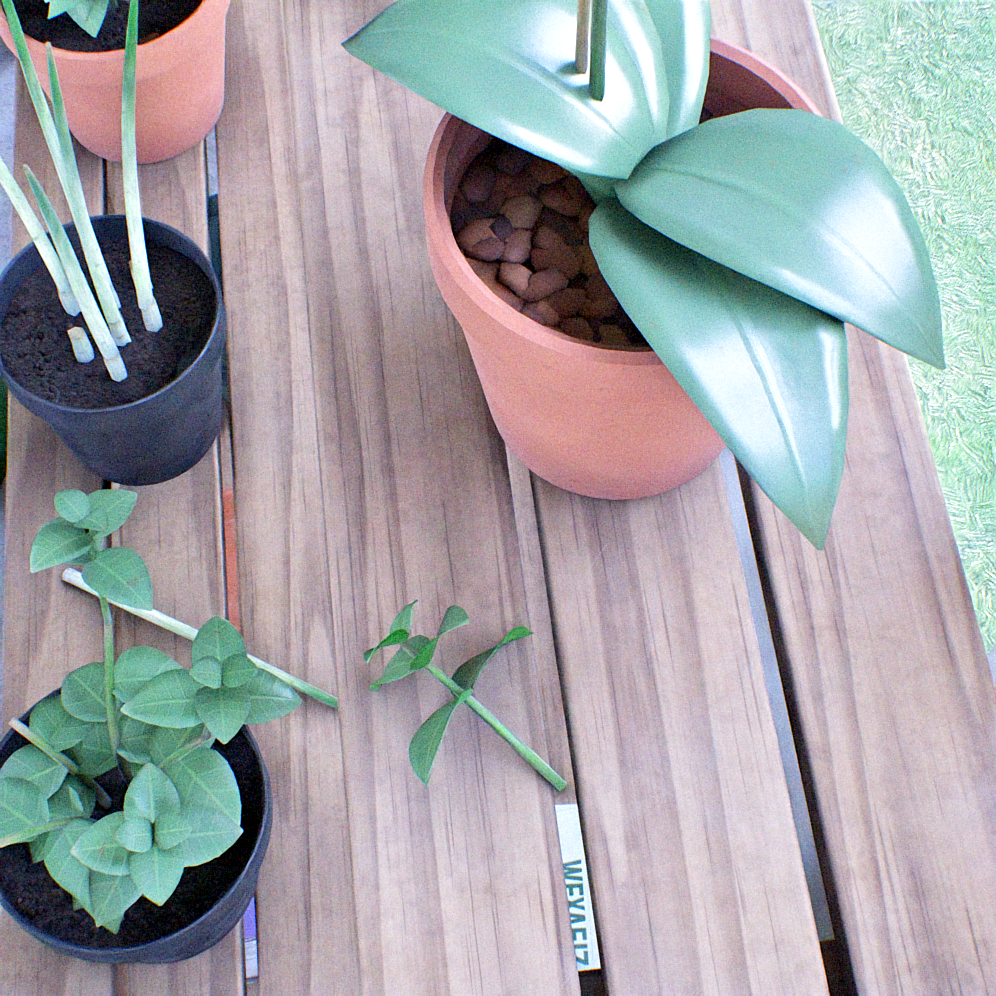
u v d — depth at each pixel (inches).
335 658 21.44
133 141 31.64
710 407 16.77
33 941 34.69
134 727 30.61
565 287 19.32
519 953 19.65
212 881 31.35
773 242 17.21
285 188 43.54
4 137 65.55
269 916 34.86
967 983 19.41
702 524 22.19
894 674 21.18
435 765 20.71
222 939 34.65
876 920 19.76
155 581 38.42
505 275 19.39
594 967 37.22
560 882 20.04
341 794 36.04
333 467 22.66
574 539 22.11
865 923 19.75
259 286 42.14
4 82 66.83
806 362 17.03
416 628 21.56
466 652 21.40
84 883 29.55
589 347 18.04
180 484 39.57
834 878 20.06
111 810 32.09
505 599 21.73
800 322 17.14
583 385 18.54
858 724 20.88
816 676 21.18
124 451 37.28
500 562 21.97
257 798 32.11
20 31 30.66
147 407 35.36
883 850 20.15
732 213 17.50
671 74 19.32
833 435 16.99
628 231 18.22
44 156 44.14
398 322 23.72
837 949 20.25
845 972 19.95
